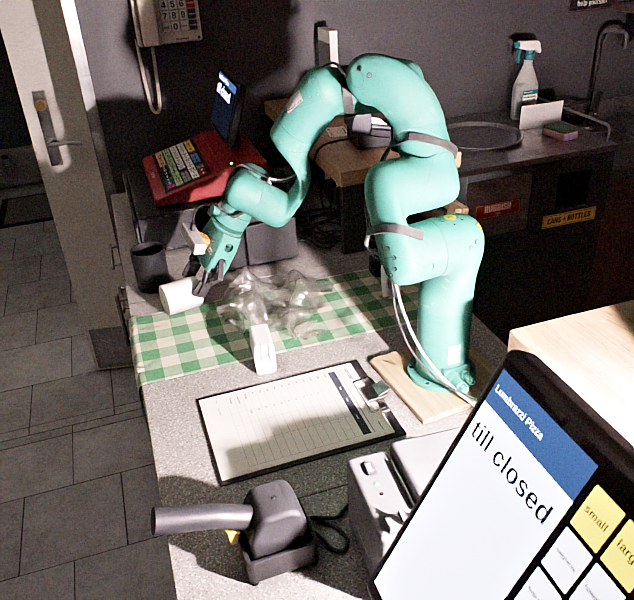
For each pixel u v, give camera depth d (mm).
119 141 2081
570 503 465
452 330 1134
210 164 1794
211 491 1032
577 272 2282
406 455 873
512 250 2145
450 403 1160
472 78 2356
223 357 1335
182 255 1741
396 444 892
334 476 1045
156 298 1556
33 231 4203
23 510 2226
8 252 3958
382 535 782
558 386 510
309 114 1166
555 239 2180
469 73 2343
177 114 2097
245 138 1940
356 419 1149
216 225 1398
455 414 1153
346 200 1622
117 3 1897
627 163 2189
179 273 1655
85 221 2521
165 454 1108
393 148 1117
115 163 2110
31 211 4477
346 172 1563
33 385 2817
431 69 2291
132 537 2103
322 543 937
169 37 1945
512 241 2127
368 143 1670
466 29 2262
